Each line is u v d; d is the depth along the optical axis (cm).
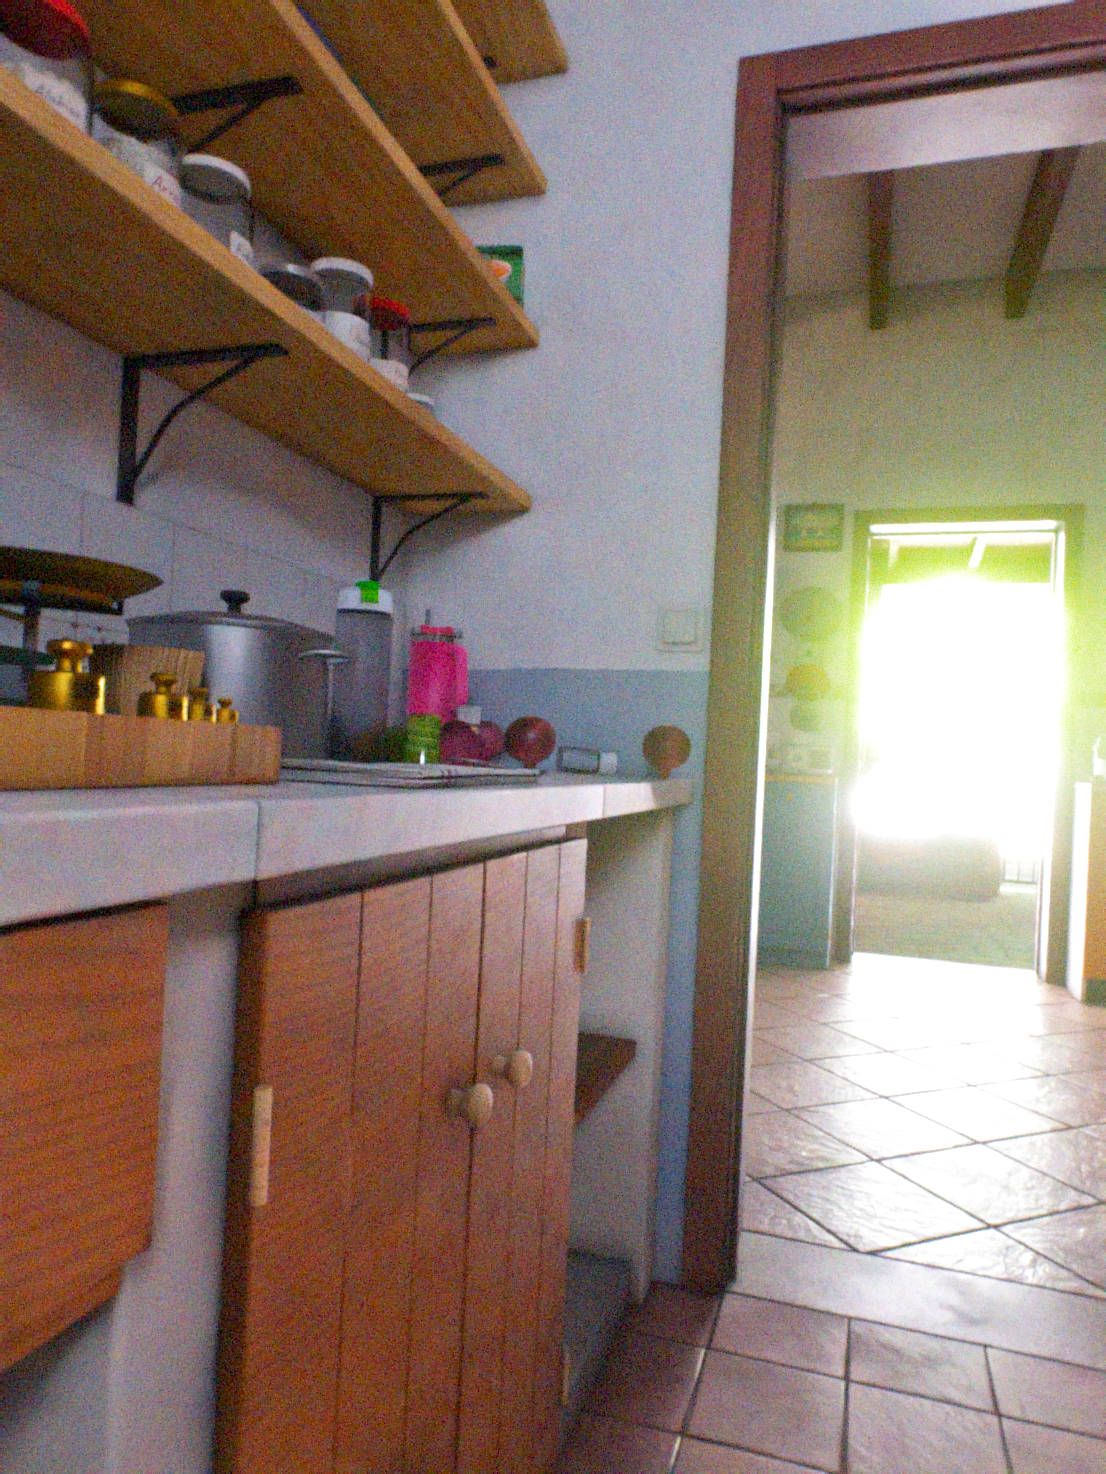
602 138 175.8
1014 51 154.3
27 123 71.5
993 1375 145.5
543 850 94.1
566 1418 125.8
